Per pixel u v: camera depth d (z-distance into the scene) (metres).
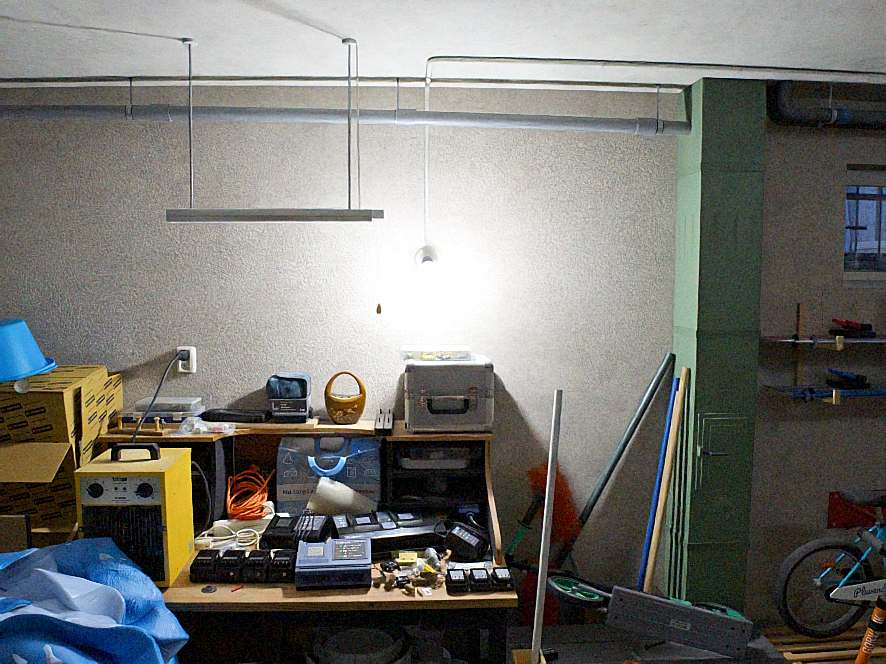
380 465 2.481
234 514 2.346
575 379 2.678
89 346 2.573
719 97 2.396
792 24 1.857
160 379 2.597
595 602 2.198
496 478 2.695
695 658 2.254
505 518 2.710
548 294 2.645
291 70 2.344
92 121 2.505
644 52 2.134
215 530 2.286
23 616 1.464
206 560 1.975
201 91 2.517
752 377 2.486
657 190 2.633
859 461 2.768
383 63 2.272
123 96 2.504
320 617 1.942
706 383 2.479
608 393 2.689
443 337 2.638
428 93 2.537
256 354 2.608
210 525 2.326
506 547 2.720
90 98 2.498
